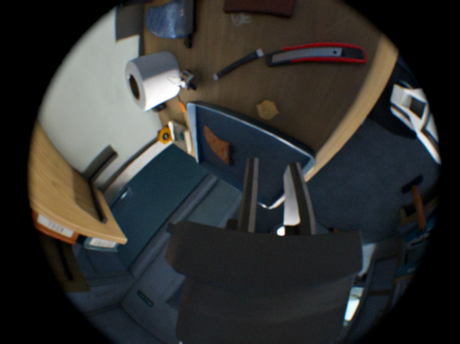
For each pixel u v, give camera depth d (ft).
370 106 0.251
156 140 1.643
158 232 3.734
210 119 0.933
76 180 0.505
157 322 1.679
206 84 0.699
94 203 0.670
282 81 0.461
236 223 0.217
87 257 1.955
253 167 0.283
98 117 0.630
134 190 4.220
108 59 0.318
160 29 0.344
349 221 3.657
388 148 1.292
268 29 0.265
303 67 0.349
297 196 0.224
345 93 0.309
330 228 4.736
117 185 1.247
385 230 2.218
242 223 0.190
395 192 1.480
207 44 0.443
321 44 0.196
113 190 1.199
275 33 0.271
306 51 0.265
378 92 0.173
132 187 4.265
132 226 3.446
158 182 4.643
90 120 0.549
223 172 1.413
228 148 1.037
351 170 2.522
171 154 5.516
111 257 2.720
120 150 1.124
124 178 1.335
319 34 0.172
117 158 1.127
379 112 0.900
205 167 1.441
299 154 0.708
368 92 0.217
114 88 0.619
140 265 2.851
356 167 2.349
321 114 0.464
